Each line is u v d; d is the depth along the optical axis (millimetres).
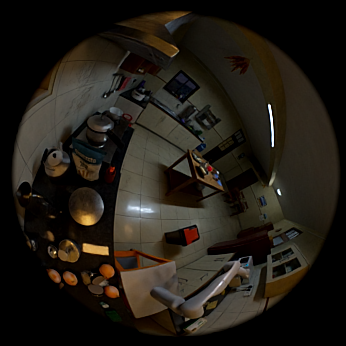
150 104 2049
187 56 1258
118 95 1128
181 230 1220
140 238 1159
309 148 427
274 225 2750
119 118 756
